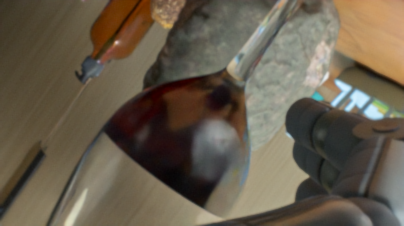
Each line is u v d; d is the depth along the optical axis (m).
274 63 0.369
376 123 0.123
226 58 0.366
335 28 0.396
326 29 0.385
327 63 0.402
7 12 1.487
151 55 1.025
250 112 0.383
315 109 0.144
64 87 1.155
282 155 0.761
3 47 1.410
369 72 0.519
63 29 1.261
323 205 0.086
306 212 0.085
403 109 0.472
